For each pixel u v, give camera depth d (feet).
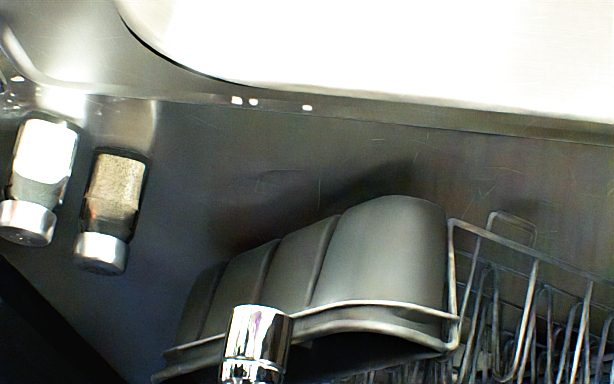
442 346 2.610
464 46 2.475
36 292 15.705
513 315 3.575
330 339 3.023
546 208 2.840
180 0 2.477
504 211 2.897
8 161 3.146
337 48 2.510
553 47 2.449
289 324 1.726
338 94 2.494
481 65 2.456
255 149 2.818
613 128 2.416
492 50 2.464
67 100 2.747
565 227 2.922
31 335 15.991
